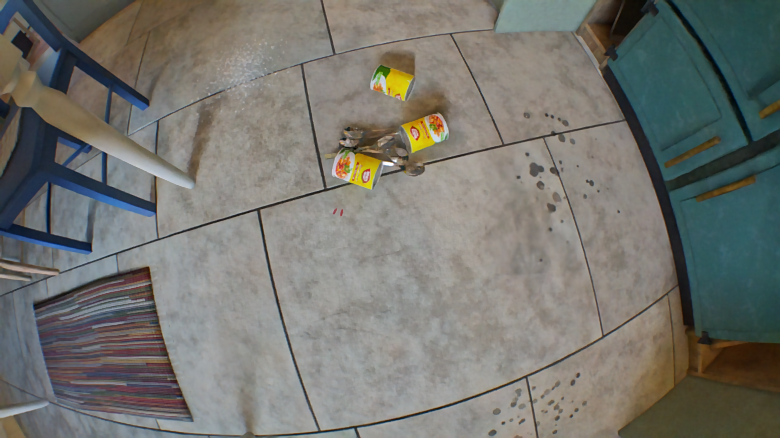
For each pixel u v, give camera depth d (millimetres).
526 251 700
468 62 825
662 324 640
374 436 594
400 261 696
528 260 695
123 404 559
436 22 864
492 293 678
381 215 720
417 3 887
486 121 778
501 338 652
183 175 673
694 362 568
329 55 834
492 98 796
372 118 778
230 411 597
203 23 891
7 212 287
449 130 771
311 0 896
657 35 479
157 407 572
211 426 580
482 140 765
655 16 457
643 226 712
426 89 800
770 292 259
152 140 773
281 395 615
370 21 863
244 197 729
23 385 479
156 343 623
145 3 975
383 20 864
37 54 1034
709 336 461
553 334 651
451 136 767
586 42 862
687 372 581
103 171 531
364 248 702
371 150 748
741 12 200
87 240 693
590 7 740
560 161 754
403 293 679
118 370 589
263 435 589
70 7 693
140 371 596
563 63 838
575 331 650
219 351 636
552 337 649
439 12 877
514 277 686
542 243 704
